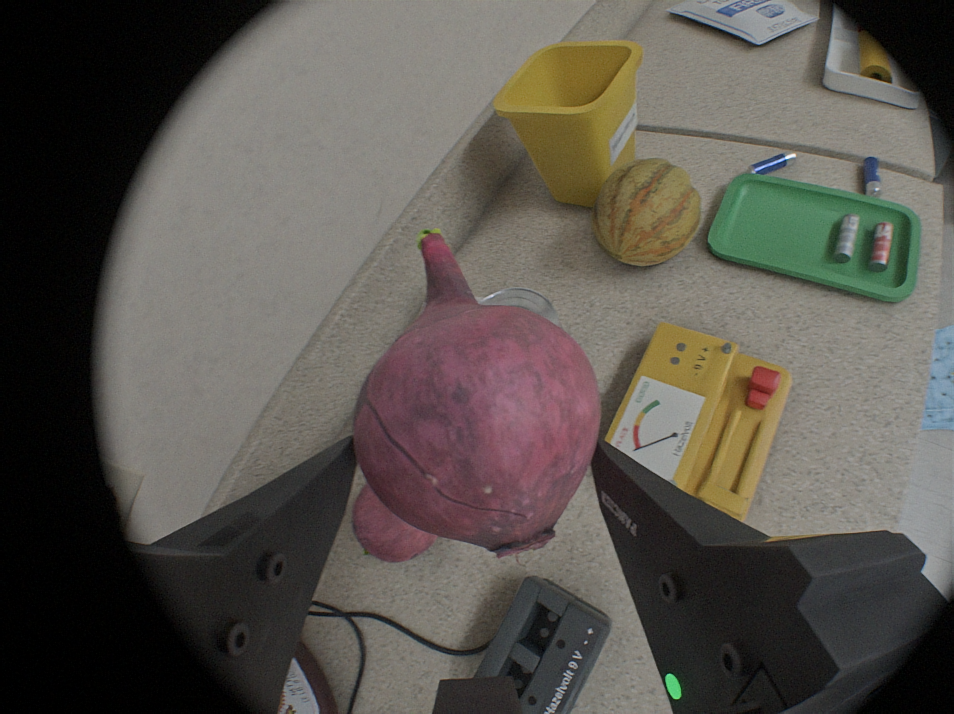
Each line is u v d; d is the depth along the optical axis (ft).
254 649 0.213
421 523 0.322
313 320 1.208
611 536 0.367
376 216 1.279
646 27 2.035
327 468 0.311
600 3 1.774
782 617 0.179
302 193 1.045
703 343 1.013
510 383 0.297
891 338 0.966
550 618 0.889
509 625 0.835
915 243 1.002
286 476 0.287
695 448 0.913
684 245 1.121
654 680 0.811
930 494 3.084
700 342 1.016
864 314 1.013
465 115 1.441
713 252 1.187
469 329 0.322
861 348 0.980
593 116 1.030
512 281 1.400
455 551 1.055
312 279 1.161
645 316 1.196
